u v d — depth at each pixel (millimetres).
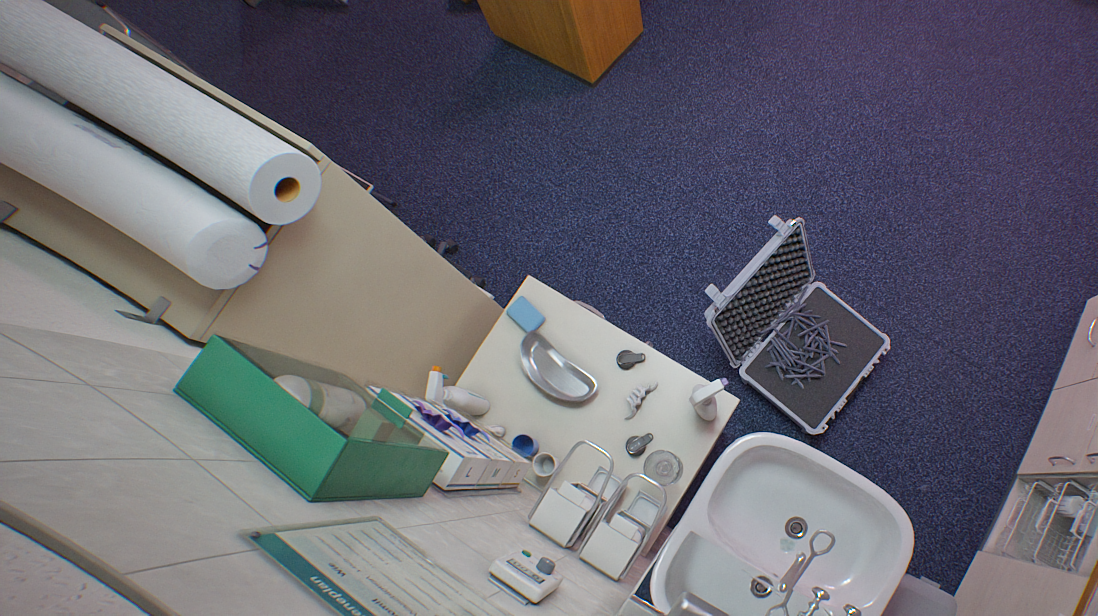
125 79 704
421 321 1324
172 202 672
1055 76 2724
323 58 2752
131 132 721
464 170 2588
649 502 1394
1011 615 1667
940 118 2651
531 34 2486
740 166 2583
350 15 2813
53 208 793
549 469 1458
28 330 530
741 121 2635
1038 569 1673
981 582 1963
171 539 364
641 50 2728
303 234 854
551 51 2537
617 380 1508
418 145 2622
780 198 2550
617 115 2643
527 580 693
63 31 726
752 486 1594
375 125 2652
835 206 2543
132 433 455
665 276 2472
